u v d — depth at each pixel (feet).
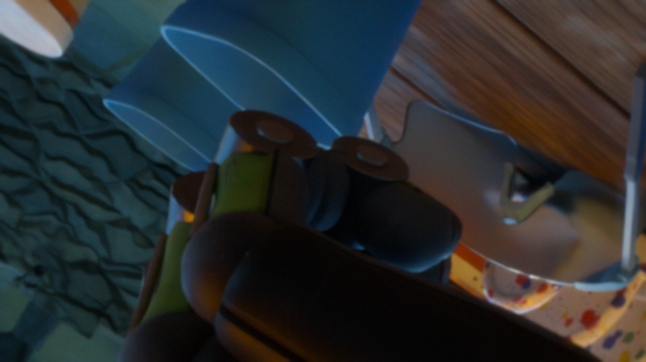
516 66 1.807
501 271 2.208
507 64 1.821
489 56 1.834
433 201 0.658
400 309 0.521
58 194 19.274
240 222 0.559
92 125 19.502
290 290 0.529
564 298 2.216
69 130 19.364
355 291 0.527
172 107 1.887
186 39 1.406
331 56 1.286
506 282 2.178
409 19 1.362
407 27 1.368
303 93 1.267
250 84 1.471
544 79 1.788
